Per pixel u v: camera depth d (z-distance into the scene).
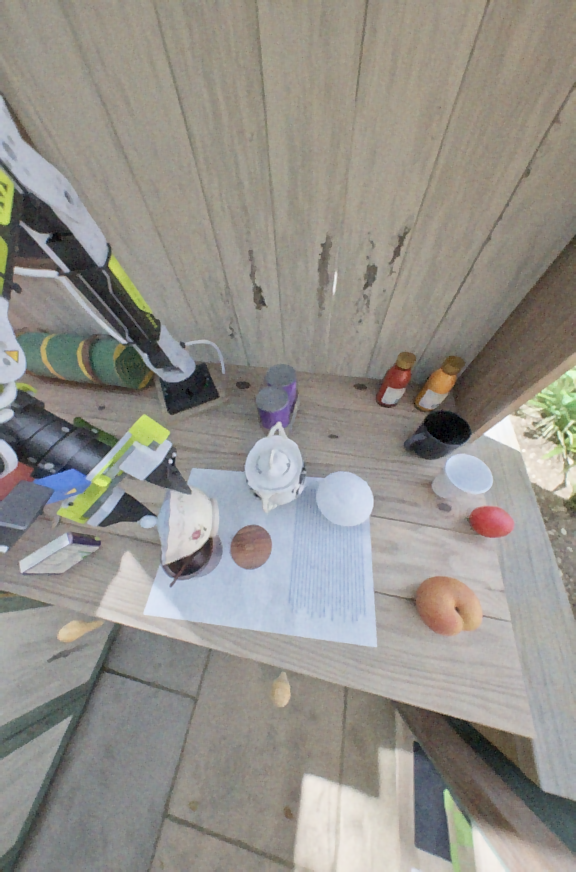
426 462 0.528
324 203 0.366
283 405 0.483
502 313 0.454
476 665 0.358
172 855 0.745
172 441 0.589
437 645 0.372
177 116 0.319
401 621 0.389
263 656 0.376
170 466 0.287
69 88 0.316
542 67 0.245
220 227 0.419
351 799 0.783
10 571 0.457
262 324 0.575
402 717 0.740
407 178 0.328
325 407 0.619
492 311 0.454
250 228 0.412
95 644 0.869
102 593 0.431
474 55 0.246
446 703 0.340
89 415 0.645
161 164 0.363
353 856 0.728
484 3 0.224
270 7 0.245
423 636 0.378
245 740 0.859
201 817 0.779
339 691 0.912
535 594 0.498
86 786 0.823
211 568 0.417
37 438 0.218
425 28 0.239
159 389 0.657
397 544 0.447
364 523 0.468
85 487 0.241
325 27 0.248
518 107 0.267
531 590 0.502
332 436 0.574
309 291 0.486
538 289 0.398
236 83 0.288
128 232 0.454
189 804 0.790
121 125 0.336
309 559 0.441
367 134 0.303
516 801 0.390
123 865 0.740
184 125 0.325
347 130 0.303
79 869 0.740
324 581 0.422
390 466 0.527
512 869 0.333
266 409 0.480
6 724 0.625
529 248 0.367
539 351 0.378
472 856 0.643
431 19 0.235
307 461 0.543
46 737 0.737
